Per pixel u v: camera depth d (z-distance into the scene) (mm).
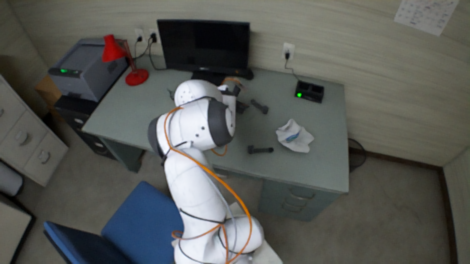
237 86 998
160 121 505
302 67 1364
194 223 472
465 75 986
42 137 1621
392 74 1191
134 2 1235
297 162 1047
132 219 1146
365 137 1718
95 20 1403
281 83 1369
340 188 962
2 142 1230
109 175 1807
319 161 1048
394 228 1502
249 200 1695
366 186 1732
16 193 1618
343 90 1341
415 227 1486
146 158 1912
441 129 1380
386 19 949
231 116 500
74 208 1611
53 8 1354
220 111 477
